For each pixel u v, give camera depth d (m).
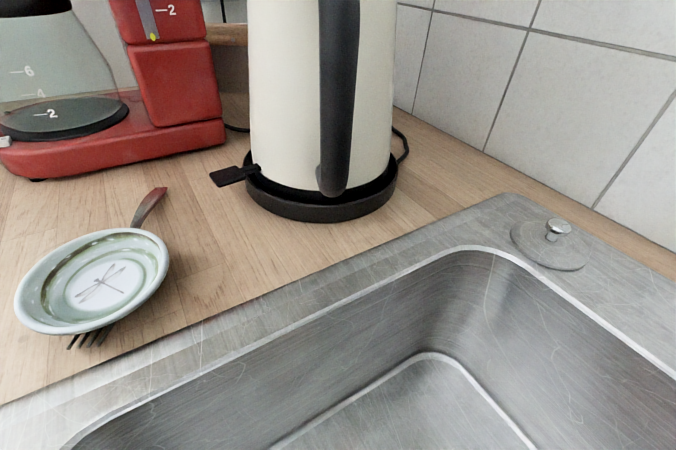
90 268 0.251
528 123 0.383
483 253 0.303
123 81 0.595
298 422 0.323
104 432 0.186
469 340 0.365
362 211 0.324
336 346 0.279
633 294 0.263
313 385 0.296
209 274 0.267
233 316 0.233
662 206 0.302
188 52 0.348
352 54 0.182
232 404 0.242
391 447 0.323
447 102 0.473
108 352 0.213
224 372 0.216
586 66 0.318
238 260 0.280
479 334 0.351
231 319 0.231
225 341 0.219
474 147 0.458
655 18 0.267
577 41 0.317
